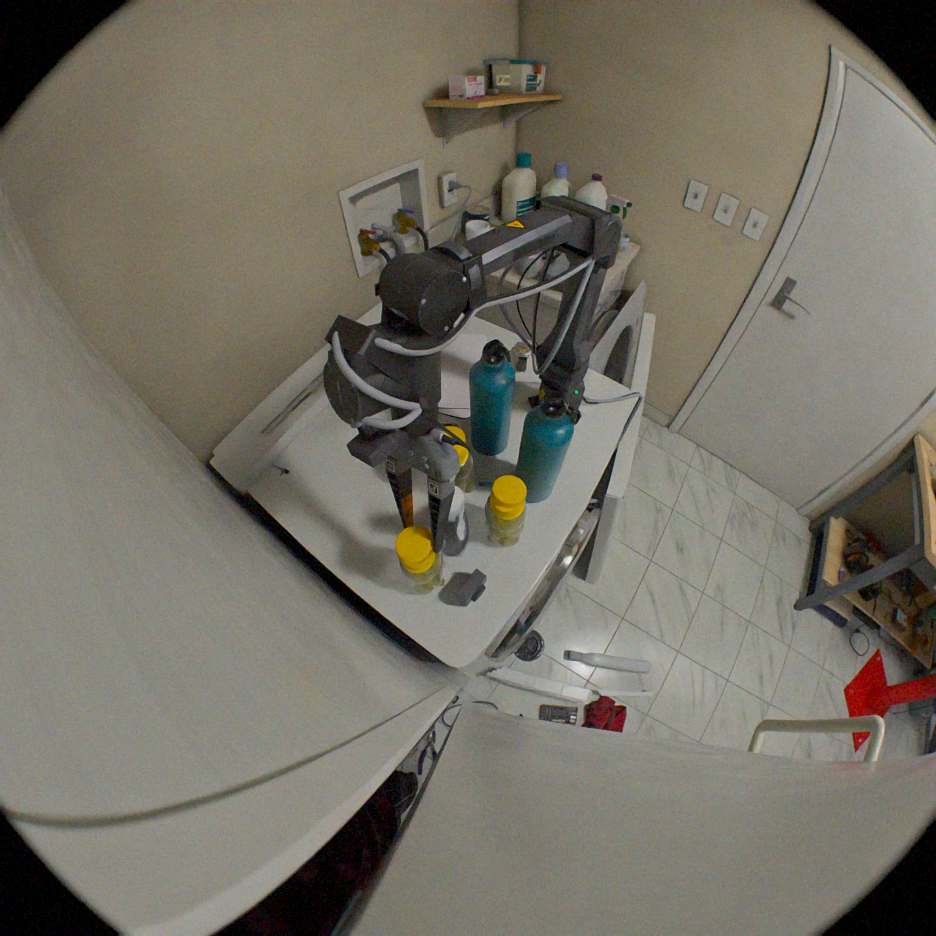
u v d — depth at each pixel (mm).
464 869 58
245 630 153
